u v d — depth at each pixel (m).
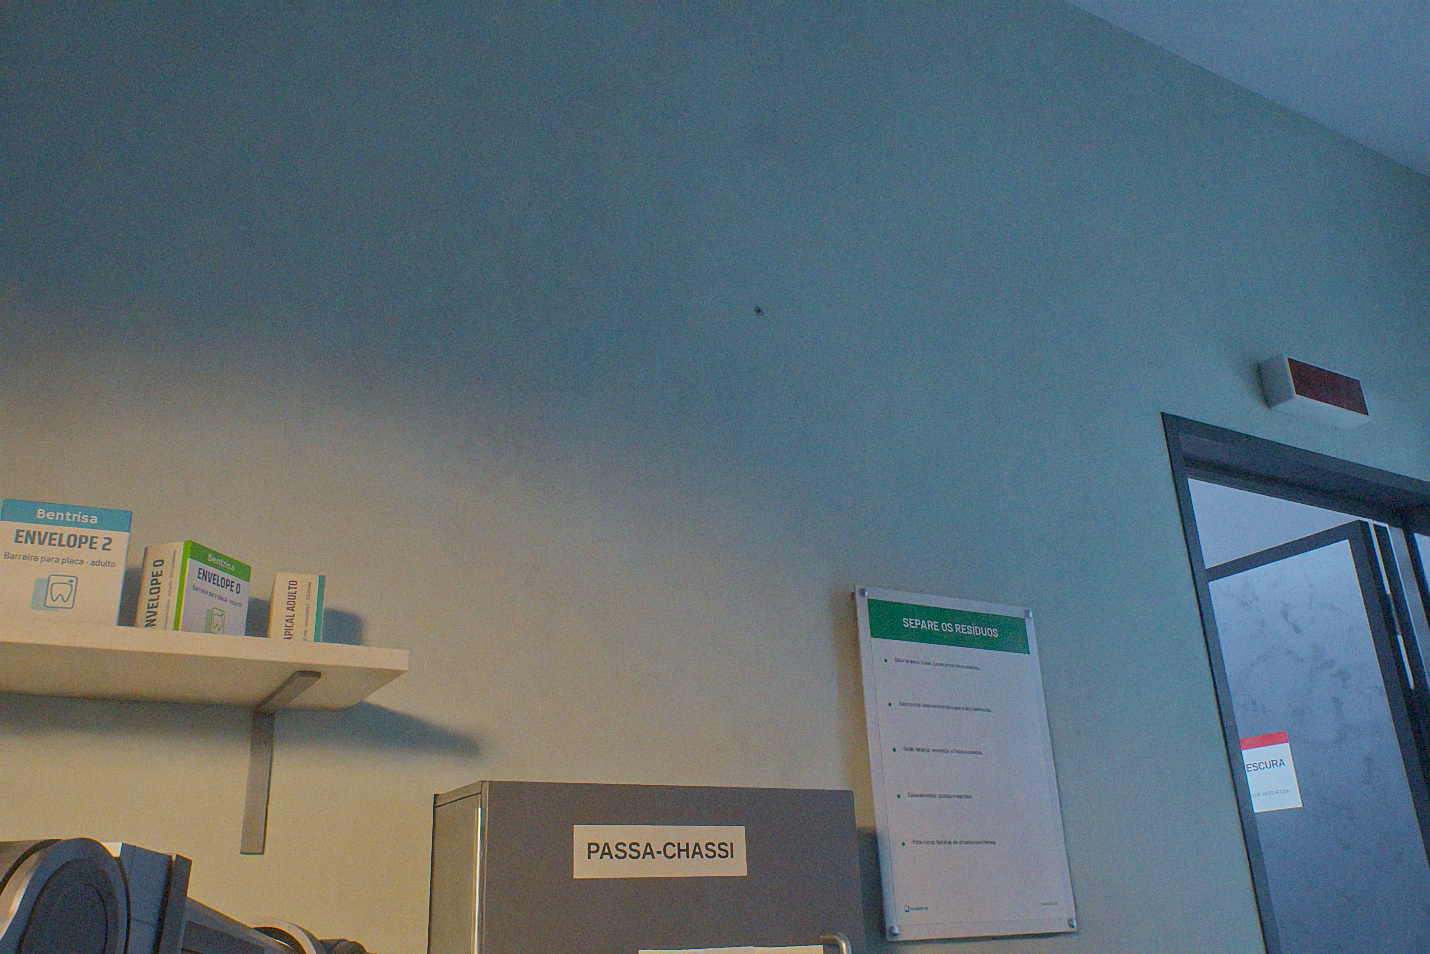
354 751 1.237
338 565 1.294
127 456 1.219
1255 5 2.521
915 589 1.717
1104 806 1.766
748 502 1.613
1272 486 2.424
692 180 1.760
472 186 1.553
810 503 1.669
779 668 1.548
